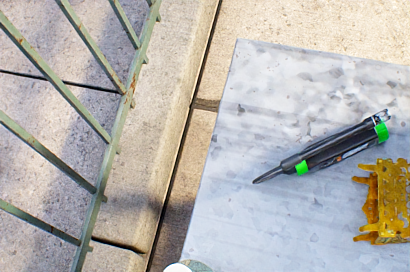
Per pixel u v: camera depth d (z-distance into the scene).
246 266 0.852
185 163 1.743
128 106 1.538
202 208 0.889
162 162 1.651
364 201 0.855
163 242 1.679
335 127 0.897
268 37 1.829
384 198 0.782
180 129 1.766
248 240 0.863
